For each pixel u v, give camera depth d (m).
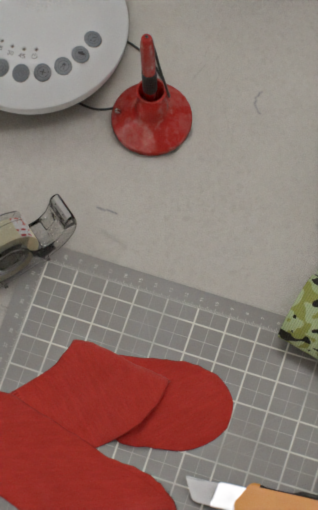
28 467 1.003
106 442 1.011
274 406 1.026
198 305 1.054
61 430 1.013
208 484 0.994
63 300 1.055
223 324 1.049
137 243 1.075
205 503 0.989
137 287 1.059
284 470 1.008
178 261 1.070
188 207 1.086
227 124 1.113
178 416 1.020
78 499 0.995
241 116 1.115
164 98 1.069
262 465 1.009
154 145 1.093
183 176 1.096
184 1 1.154
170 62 1.133
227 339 1.044
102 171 1.097
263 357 1.039
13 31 1.078
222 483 0.992
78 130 1.110
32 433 1.011
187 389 1.027
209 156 1.102
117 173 1.096
